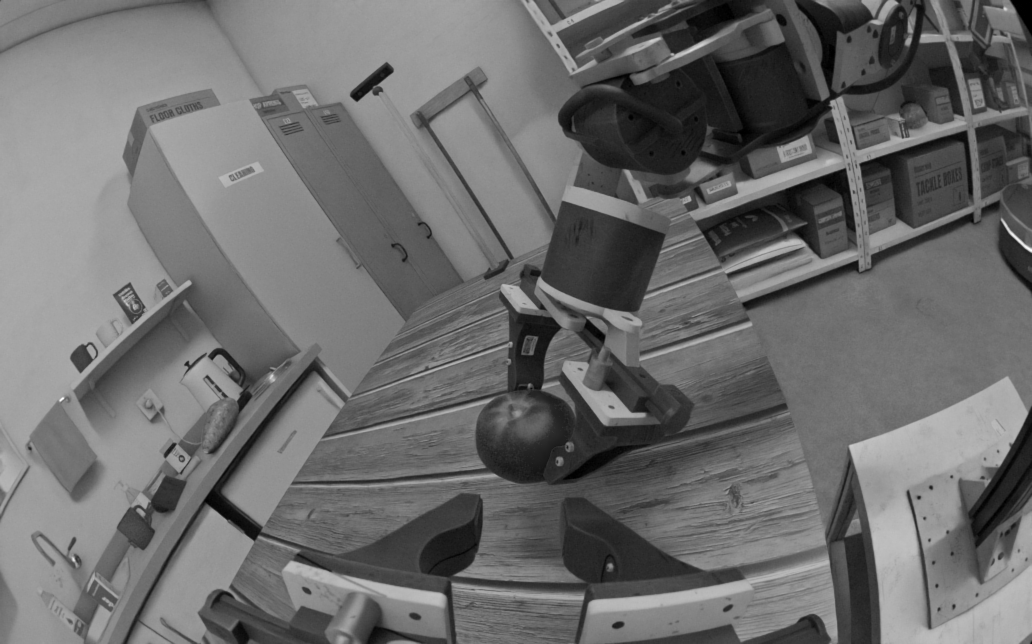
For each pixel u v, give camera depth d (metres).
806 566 0.145
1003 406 0.176
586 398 0.148
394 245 1.691
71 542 0.430
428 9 1.278
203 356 0.922
